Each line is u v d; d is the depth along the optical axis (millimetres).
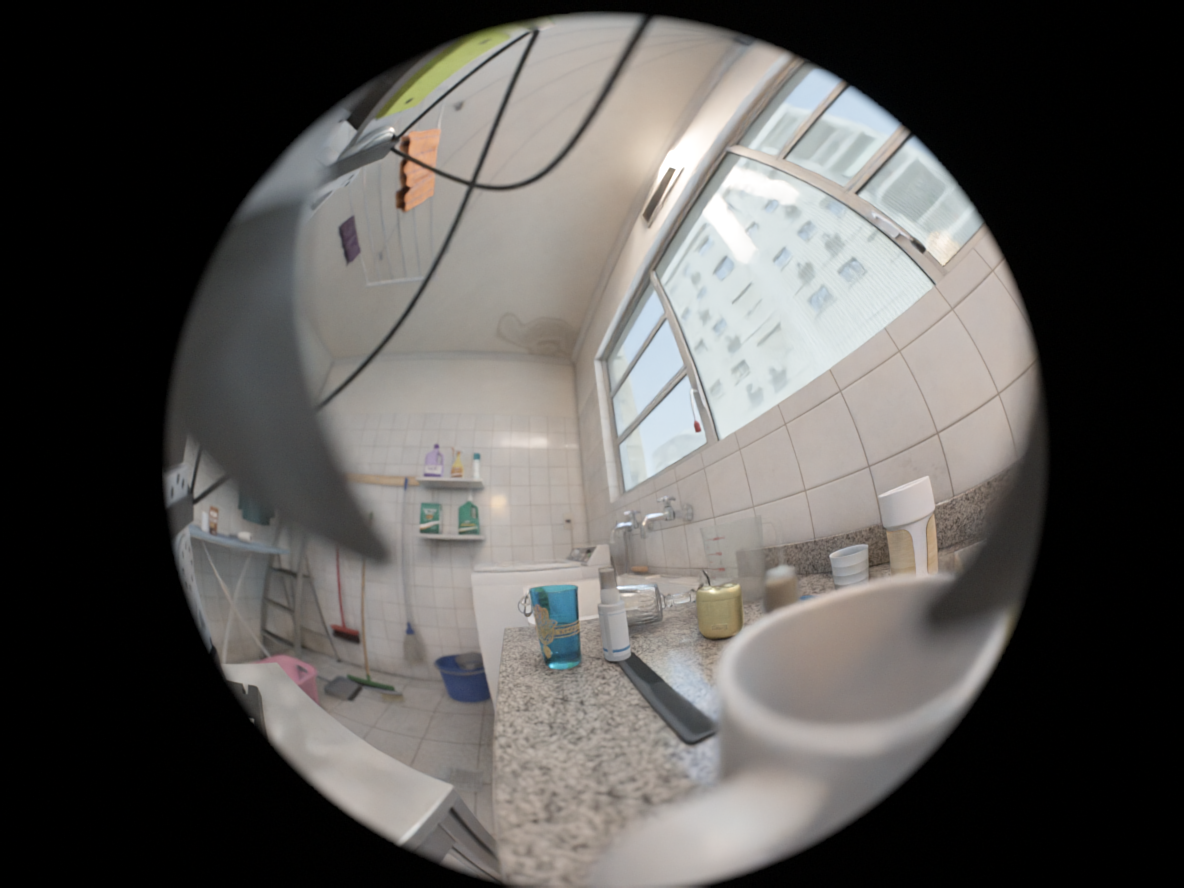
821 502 380
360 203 473
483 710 857
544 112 402
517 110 354
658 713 118
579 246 1302
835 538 326
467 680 971
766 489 517
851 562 208
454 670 962
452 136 386
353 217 451
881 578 186
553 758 75
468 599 1421
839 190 189
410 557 1371
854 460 317
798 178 275
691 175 600
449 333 1784
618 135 587
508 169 708
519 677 186
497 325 1840
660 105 378
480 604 915
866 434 292
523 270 1411
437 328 1693
